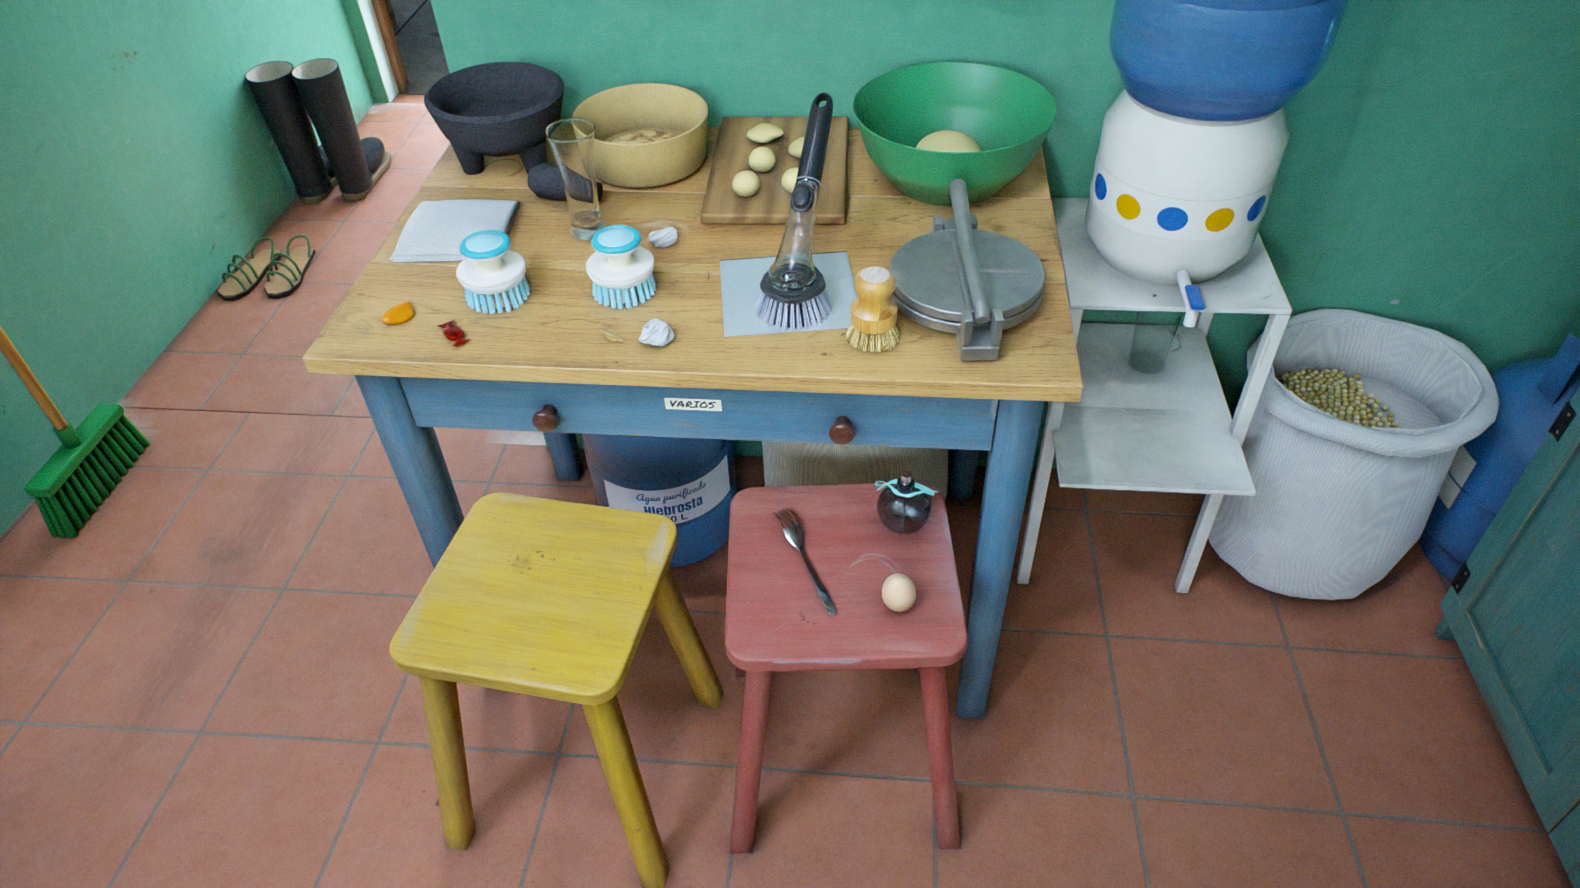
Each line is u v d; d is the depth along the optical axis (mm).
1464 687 1736
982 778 1638
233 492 2157
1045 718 1712
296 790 1663
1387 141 1608
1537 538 1534
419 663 1283
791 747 1687
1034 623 1851
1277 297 1490
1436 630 1810
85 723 1768
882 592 1302
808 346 1247
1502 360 1857
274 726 1749
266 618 1915
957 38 1560
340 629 1891
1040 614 1865
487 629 1317
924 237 1338
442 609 1343
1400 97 1562
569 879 1542
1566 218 1668
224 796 1660
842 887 1520
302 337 2541
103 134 2309
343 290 2683
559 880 1542
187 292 2593
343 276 2730
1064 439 1640
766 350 1244
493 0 1588
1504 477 1702
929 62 1588
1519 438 1671
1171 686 1750
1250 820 1578
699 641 1634
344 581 1973
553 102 1499
